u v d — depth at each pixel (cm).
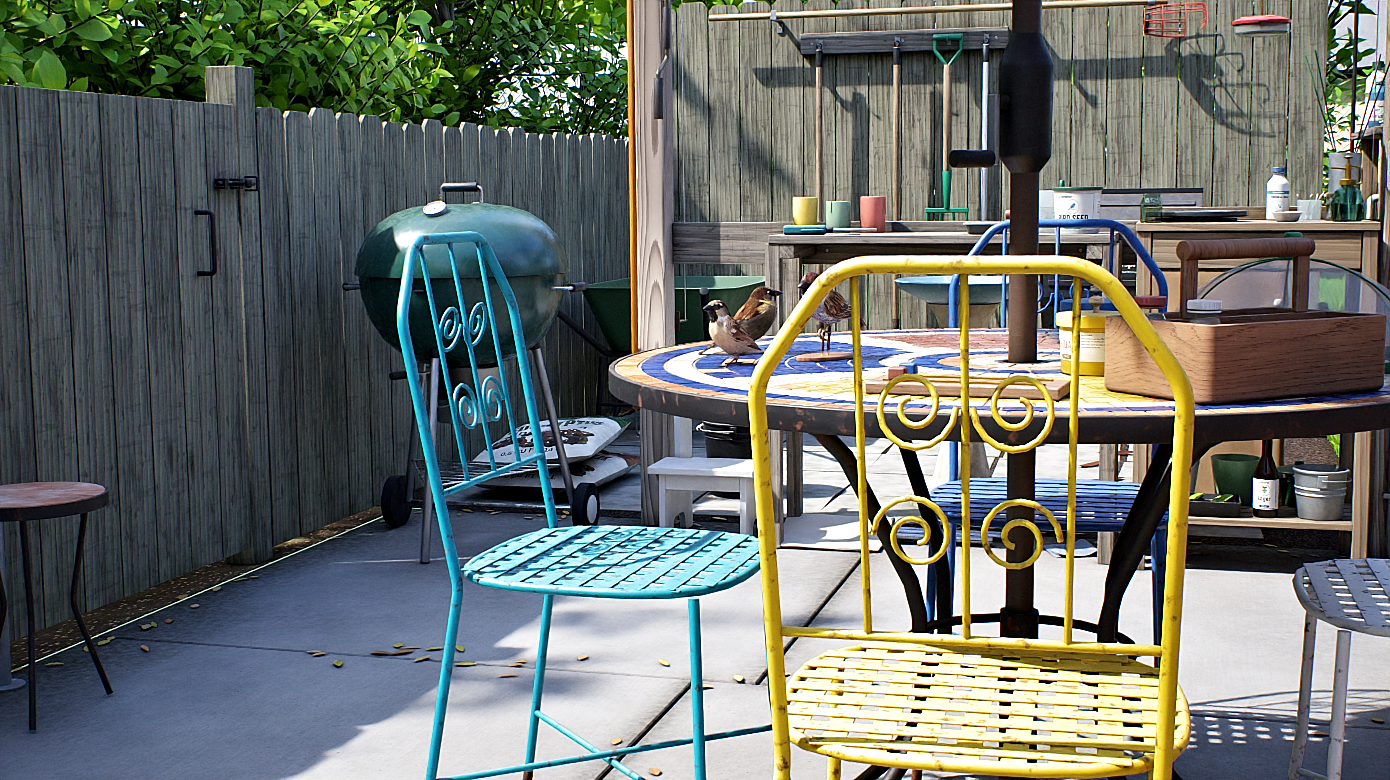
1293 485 435.8
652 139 479.5
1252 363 179.3
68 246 366.4
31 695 307.9
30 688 308.1
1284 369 181.5
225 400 428.7
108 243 380.1
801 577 424.7
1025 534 226.0
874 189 741.2
